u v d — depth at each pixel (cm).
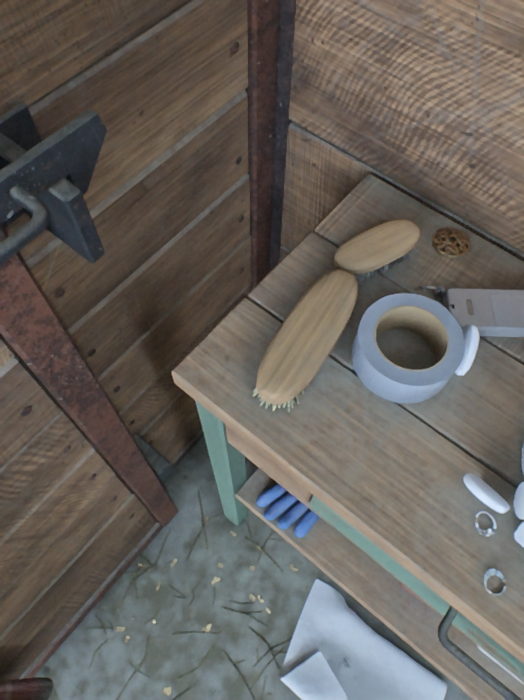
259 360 61.6
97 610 126.0
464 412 59.0
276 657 122.0
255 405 59.1
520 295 63.8
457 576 51.3
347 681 119.8
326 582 129.4
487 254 69.0
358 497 54.6
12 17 42.0
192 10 56.3
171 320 92.8
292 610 126.5
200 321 102.5
